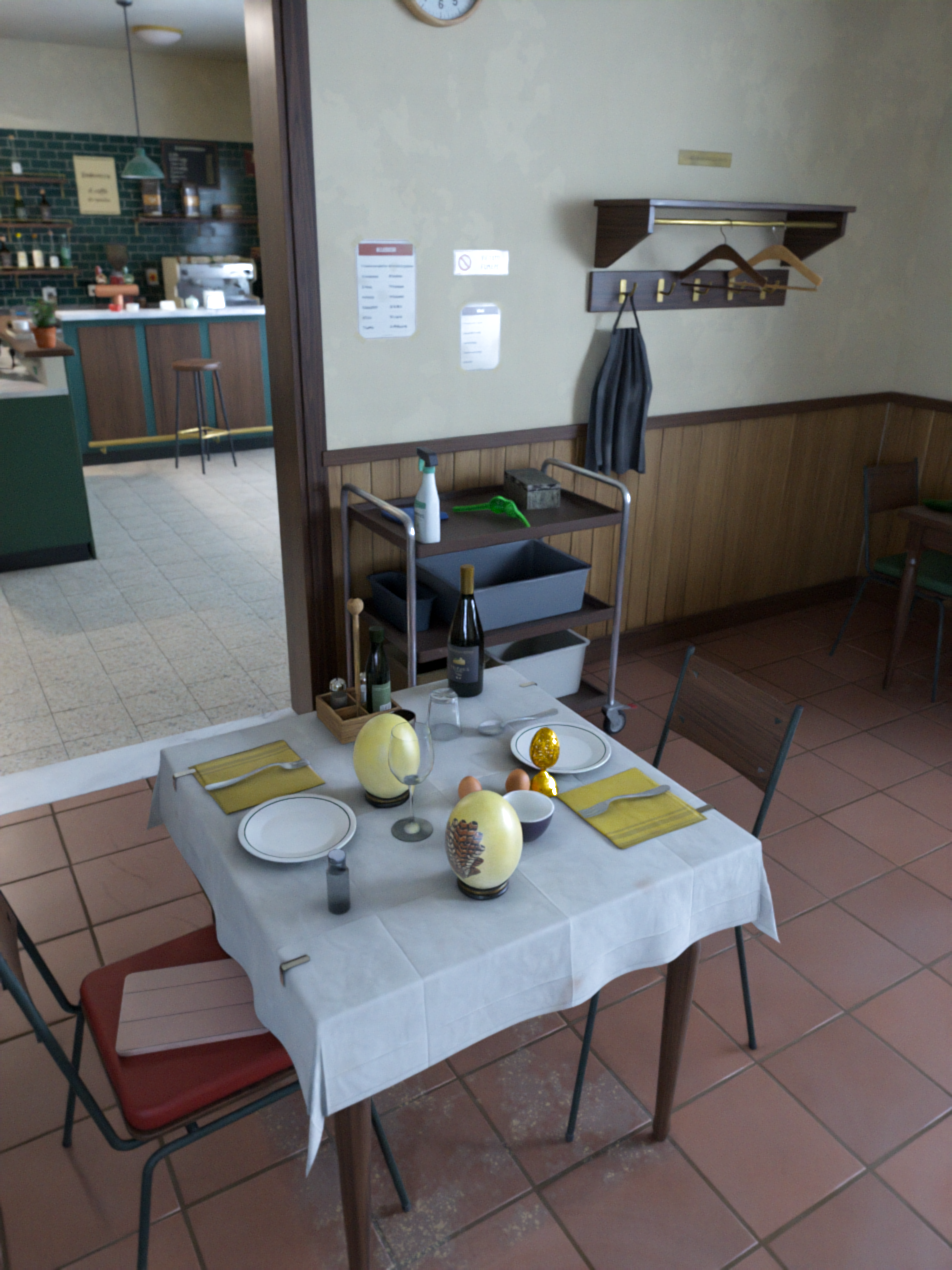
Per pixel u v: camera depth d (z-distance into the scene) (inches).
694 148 134.66
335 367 118.66
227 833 63.76
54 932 97.34
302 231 110.35
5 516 191.70
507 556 136.60
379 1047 51.30
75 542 200.49
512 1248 68.10
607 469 143.20
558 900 57.97
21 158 320.17
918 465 173.49
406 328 121.67
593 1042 85.38
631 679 154.13
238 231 363.74
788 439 165.66
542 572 136.72
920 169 159.19
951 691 151.92
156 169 265.68
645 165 131.50
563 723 77.18
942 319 164.28
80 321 265.16
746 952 96.34
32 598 182.45
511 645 141.70
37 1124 76.78
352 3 105.00
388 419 124.90
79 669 154.09
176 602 181.75
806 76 140.34
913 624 177.76
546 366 134.67
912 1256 68.02
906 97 151.95
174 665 156.09
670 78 128.76
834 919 101.21
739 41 132.31
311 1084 50.12
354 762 66.01
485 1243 68.40
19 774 124.64
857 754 133.17
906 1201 71.92
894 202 158.76
